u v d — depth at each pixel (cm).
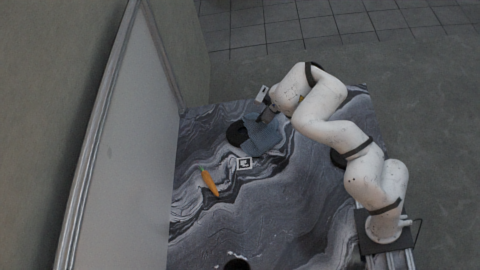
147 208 139.1
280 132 180.0
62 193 106.5
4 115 85.1
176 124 189.2
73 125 117.1
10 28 88.8
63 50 114.7
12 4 89.5
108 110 111.1
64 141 111.0
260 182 165.3
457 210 225.4
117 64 120.8
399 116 278.5
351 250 140.1
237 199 162.0
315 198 156.2
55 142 106.3
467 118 266.5
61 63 113.1
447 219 223.3
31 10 98.2
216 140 183.3
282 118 184.9
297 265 140.3
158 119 164.1
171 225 159.4
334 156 164.1
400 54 318.7
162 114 170.1
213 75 338.9
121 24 134.1
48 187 100.1
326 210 152.1
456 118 268.3
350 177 110.2
